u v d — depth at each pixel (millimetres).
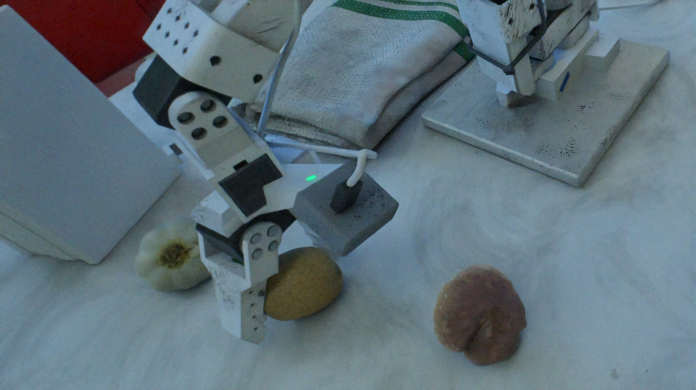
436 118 476
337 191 267
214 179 280
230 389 361
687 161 422
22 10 769
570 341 344
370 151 262
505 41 392
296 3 274
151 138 538
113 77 2010
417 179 452
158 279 397
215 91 281
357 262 408
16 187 394
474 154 461
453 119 472
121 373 382
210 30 258
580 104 460
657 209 398
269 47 280
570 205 412
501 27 383
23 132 394
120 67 857
